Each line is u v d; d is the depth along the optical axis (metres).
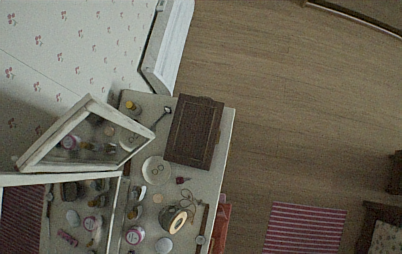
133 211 0.743
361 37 1.725
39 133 0.465
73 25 0.504
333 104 1.634
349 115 1.620
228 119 0.863
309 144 1.591
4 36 0.307
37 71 0.420
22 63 0.370
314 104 1.635
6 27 0.305
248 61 1.690
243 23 1.741
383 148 1.575
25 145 0.421
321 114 1.623
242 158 1.583
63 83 0.525
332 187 1.540
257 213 1.524
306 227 1.497
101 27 0.639
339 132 1.601
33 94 0.423
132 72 0.977
